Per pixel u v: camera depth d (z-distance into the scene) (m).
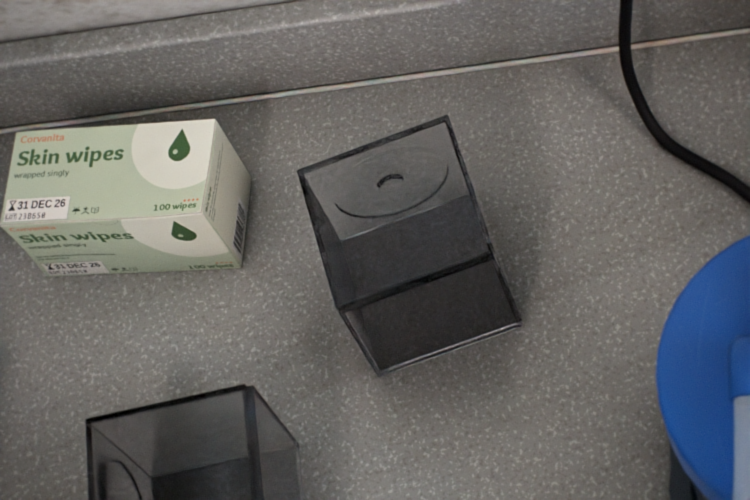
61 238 0.883
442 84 0.915
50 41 0.916
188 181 0.857
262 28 0.886
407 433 0.832
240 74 0.922
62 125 0.963
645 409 0.808
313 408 0.850
